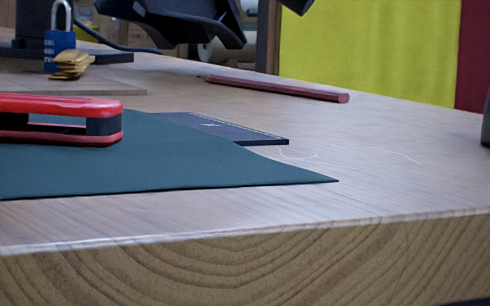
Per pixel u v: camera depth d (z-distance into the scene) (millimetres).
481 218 435
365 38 6746
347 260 404
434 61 7057
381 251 412
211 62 9323
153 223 382
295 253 392
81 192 425
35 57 1104
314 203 430
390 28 6822
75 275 350
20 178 448
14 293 341
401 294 420
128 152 523
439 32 7047
